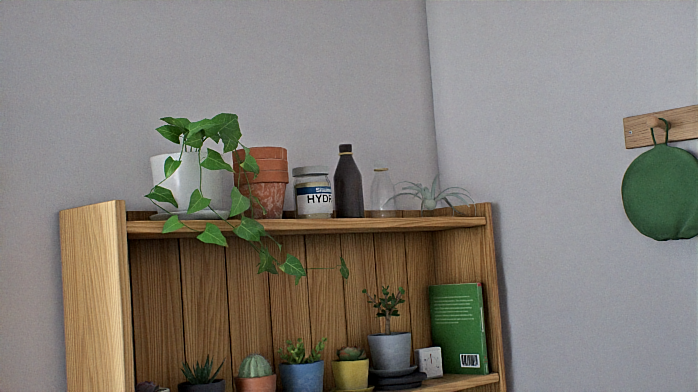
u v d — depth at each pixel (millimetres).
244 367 1537
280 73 1793
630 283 1778
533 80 1930
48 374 1396
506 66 1977
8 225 1376
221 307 1608
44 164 1426
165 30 1612
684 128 1690
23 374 1369
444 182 2093
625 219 1785
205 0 1681
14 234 1381
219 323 1601
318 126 1851
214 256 1608
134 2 1573
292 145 1795
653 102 1747
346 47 1932
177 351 1535
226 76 1697
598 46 1827
